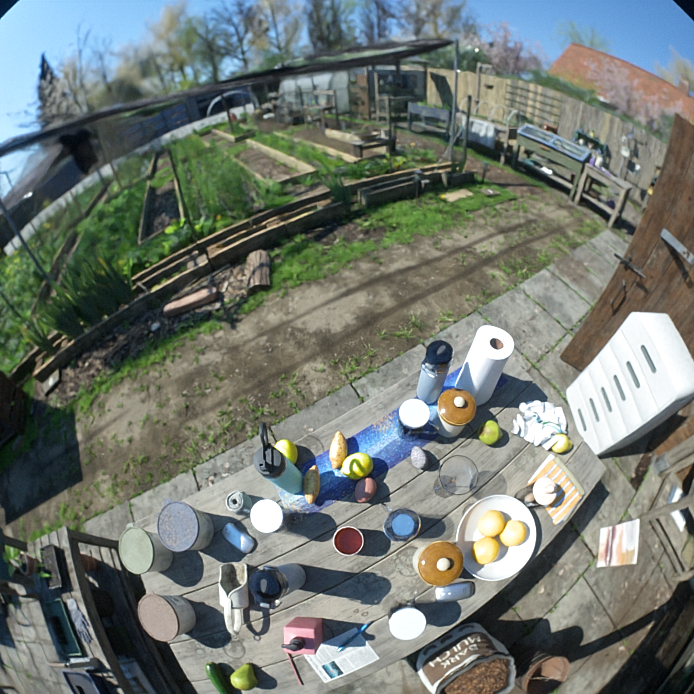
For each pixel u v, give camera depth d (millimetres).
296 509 792
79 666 314
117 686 374
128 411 1923
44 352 2233
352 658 515
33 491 1448
